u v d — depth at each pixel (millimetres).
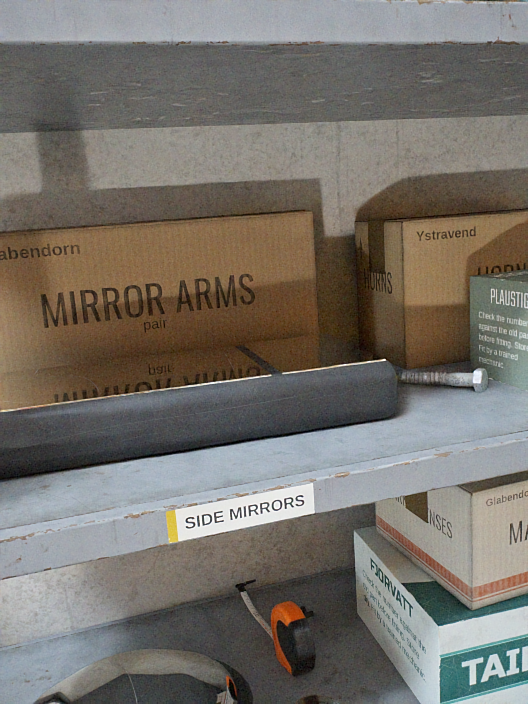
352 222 1017
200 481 563
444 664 739
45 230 753
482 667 753
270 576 1083
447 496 762
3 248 742
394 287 880
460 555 754
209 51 488
